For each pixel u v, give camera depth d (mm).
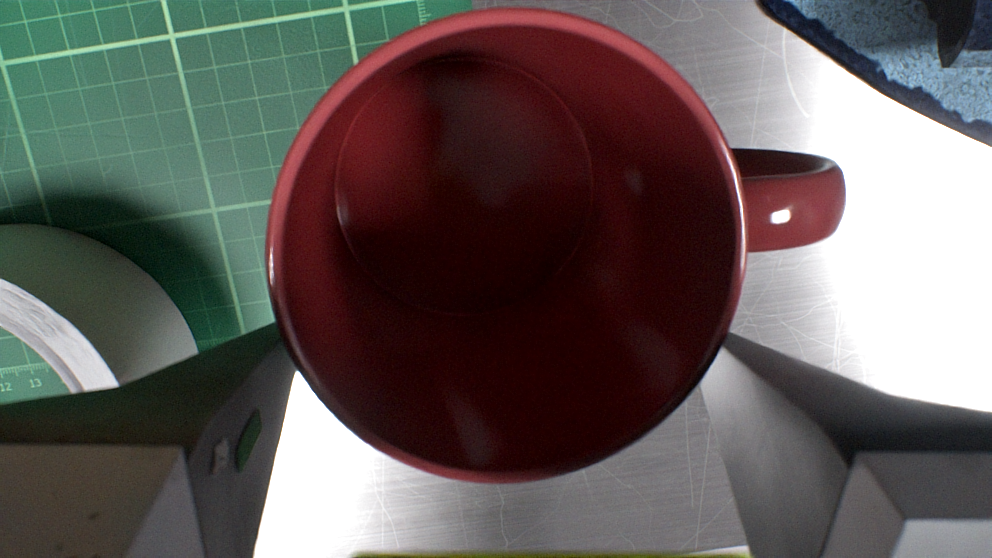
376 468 241
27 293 175
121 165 212
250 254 219
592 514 246
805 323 228
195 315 224
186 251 219
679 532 248
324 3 201
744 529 119
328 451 240
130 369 188
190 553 87
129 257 220
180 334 218
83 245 210
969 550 79
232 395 102
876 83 205
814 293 226
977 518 77
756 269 224
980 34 168
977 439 93
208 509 93
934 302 227
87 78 206
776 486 108
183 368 112
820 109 211
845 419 97
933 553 79
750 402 118
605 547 249
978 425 96
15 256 187
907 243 222
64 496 76
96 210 216
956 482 82
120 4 201
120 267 212
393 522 247
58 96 207
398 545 249
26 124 209
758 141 214
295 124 209
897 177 216
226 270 221
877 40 202
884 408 102
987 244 222
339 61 205
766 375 115
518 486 243
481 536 248
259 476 116
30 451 82
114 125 209
